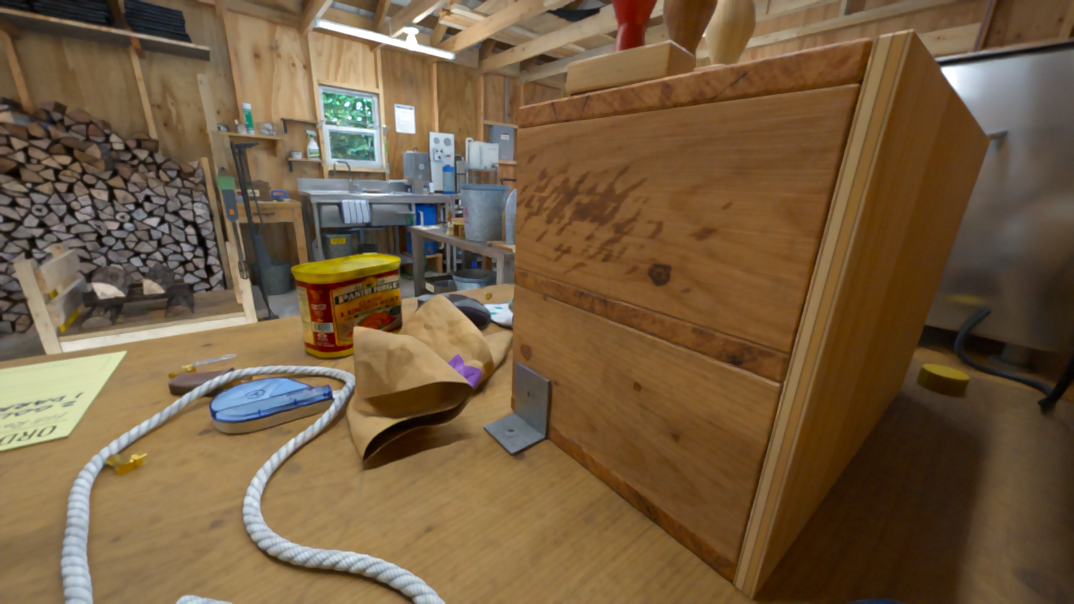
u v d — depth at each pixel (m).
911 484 0.235
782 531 0.167
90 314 1.575
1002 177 0.374
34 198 2.415
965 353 0.439
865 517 0.210
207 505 0.201
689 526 0.184
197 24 3.210
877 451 0.264
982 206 0.387
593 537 0.192
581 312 0.218
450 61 4.470
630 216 0.182
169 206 2.817
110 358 0.346
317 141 3.939
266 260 2.077
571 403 0.238
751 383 0.150
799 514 0.183
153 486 0.212
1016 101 0.361
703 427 0.169
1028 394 0.351
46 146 2.381
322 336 0.357
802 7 2.686
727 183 0.145
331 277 0.343
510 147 5.220
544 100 5.502
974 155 0.249
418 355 0.266
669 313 0.174
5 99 2.488
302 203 3.863
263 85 3.568
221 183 1.591
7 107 2.263
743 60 3.789
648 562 0.180
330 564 0.167
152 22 2.793
